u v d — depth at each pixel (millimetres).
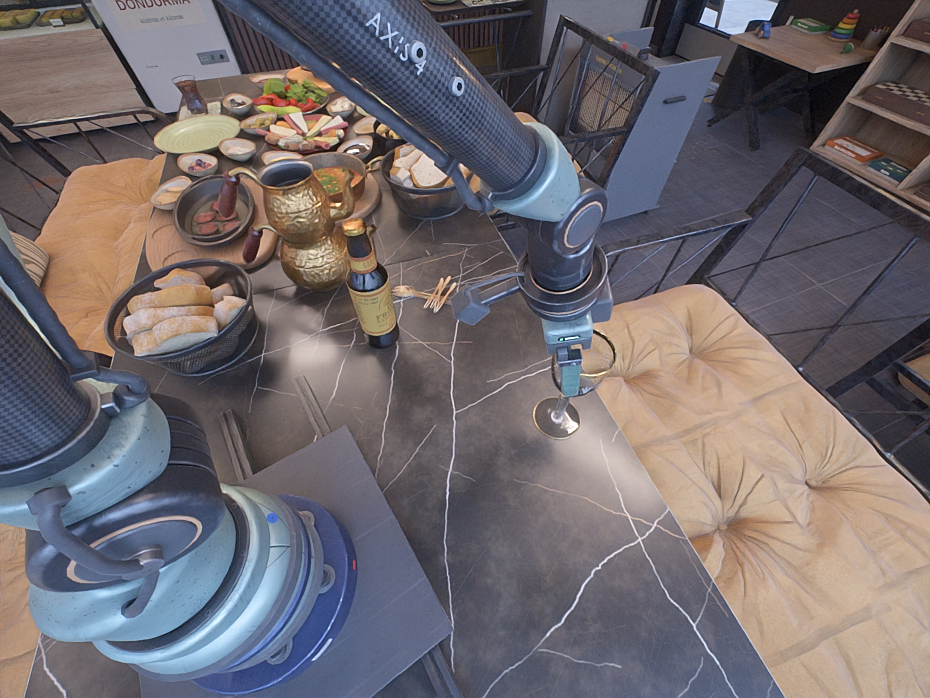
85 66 2450
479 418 578
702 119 2781
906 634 620
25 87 2420
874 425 1360
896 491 749
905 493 747
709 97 3004
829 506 760
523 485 519
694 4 3236
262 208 871
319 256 670
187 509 185
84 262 1162
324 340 669
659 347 988
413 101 137
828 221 2057
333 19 108
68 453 147
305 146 1016
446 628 405
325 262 678
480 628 427
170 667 266
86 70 2465
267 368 635
